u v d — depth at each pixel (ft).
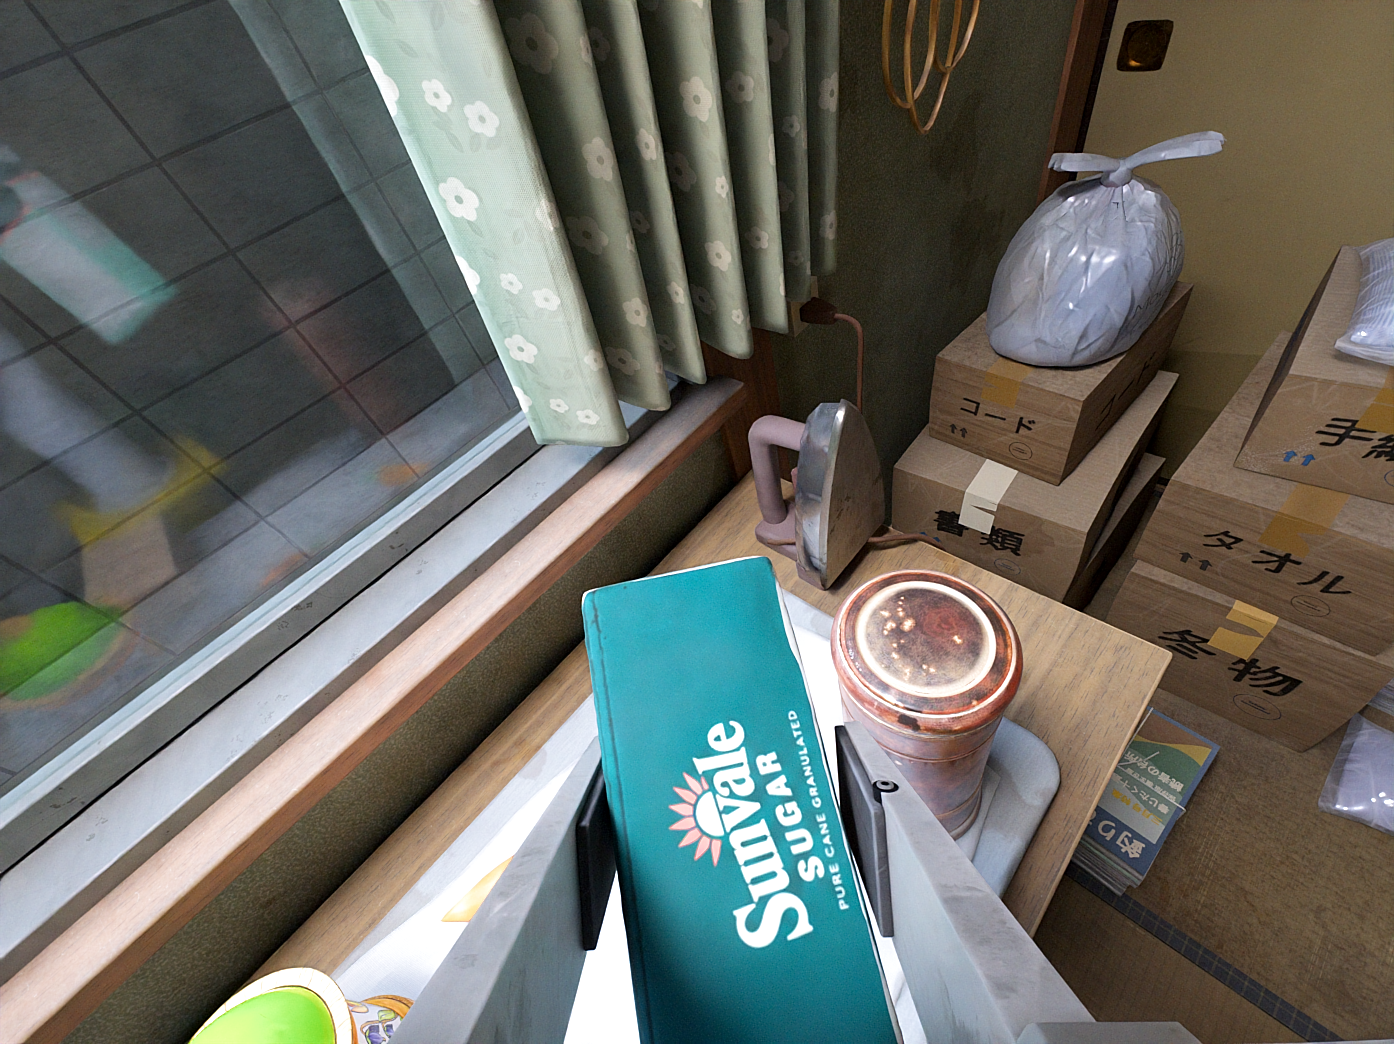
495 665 2.108
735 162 1.698
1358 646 3.103
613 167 1.394
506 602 1.806
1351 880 3.376
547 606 2.176
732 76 1.544
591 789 0.370
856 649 1.156
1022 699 1.854
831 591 2.212
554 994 0.287
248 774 1.624
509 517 1.934
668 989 0.331
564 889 0.309
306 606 1.754
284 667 1.739
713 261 1.782
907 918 0.302
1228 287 3.925
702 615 0.401
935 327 3.614
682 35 1.395
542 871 0.285
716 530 2.504
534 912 0.266
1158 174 3.780
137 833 1.515
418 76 1.202
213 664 1.651
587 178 1.423
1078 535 3.104
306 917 1.968
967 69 2.778
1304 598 3.105
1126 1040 0.172
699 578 0.410
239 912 1.791
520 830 1.807
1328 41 3.065
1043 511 3.186
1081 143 3.910
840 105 2.269
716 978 0.333
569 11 1.195
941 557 2.208
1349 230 3.438
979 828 1.577
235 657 1.678
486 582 1.866
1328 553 2.904
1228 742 3.859
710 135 1.516
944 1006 0.256
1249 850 3.527
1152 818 3.301
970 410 3.301
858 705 1.162
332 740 1.633
